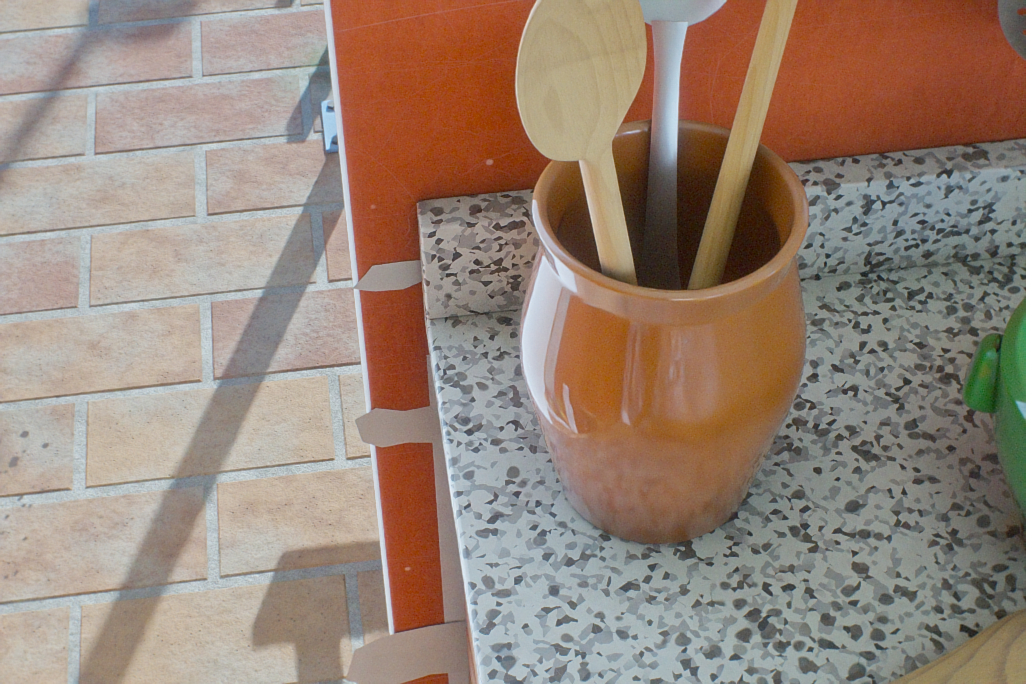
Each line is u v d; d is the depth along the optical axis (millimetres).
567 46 555
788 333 686
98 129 2405
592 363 675
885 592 737
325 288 2194
